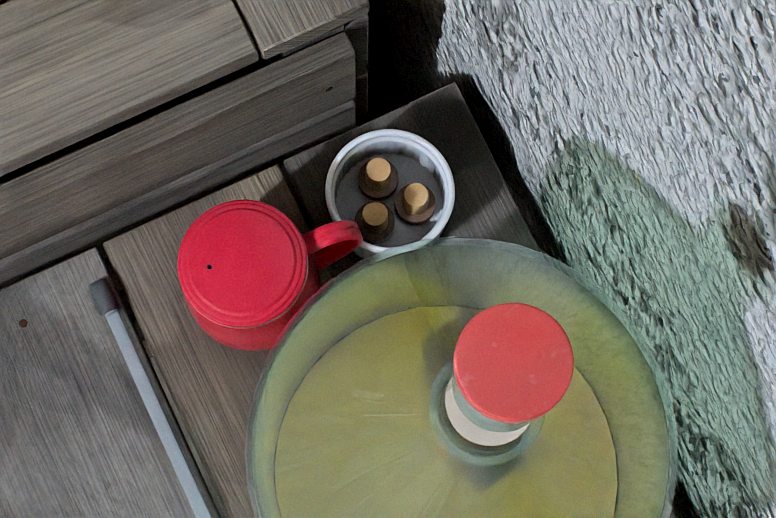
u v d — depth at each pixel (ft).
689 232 2.873
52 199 3.532
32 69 3.439
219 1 3.476
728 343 2.951
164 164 3.660
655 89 2.712
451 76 4.172
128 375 3.693
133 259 3.752
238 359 3.703
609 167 3.177
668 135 2.746
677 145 2.721
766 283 2.611
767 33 2.156
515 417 1.834
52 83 3.433
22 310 3.724
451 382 2.201
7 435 3.662
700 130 2.600
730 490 3.397
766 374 2.810
